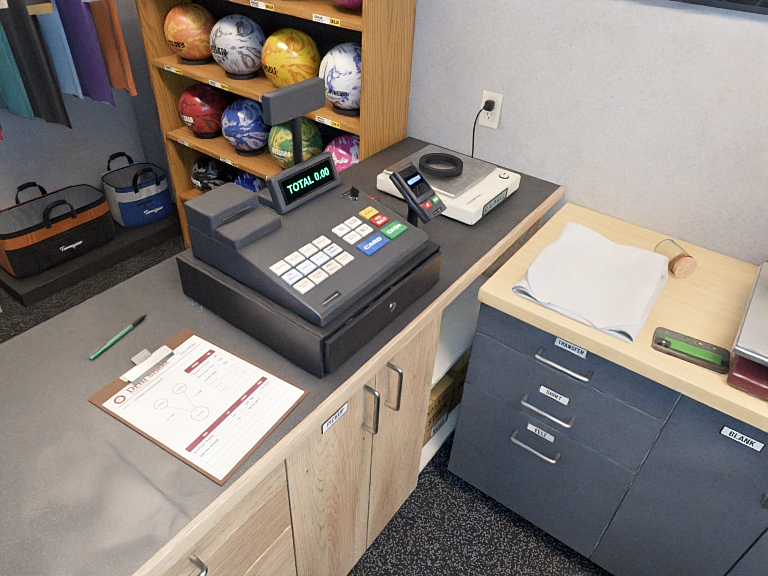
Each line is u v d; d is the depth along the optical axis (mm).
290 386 1015
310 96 1194
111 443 903
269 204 1179
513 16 1595
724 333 1276
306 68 1933
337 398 1009
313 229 1140
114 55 2331
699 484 1280
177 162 2614
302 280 1022
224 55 2050
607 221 1670
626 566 1561
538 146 1737
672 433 1259
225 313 1139
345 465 1239
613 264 1435
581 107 1601
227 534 933
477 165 1670
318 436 1068
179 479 857
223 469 870
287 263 1053
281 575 1191
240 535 971
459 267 1352
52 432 915
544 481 1601
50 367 1030
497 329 1432
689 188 1528
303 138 2095
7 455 877
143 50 2754
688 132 1464
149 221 3049
